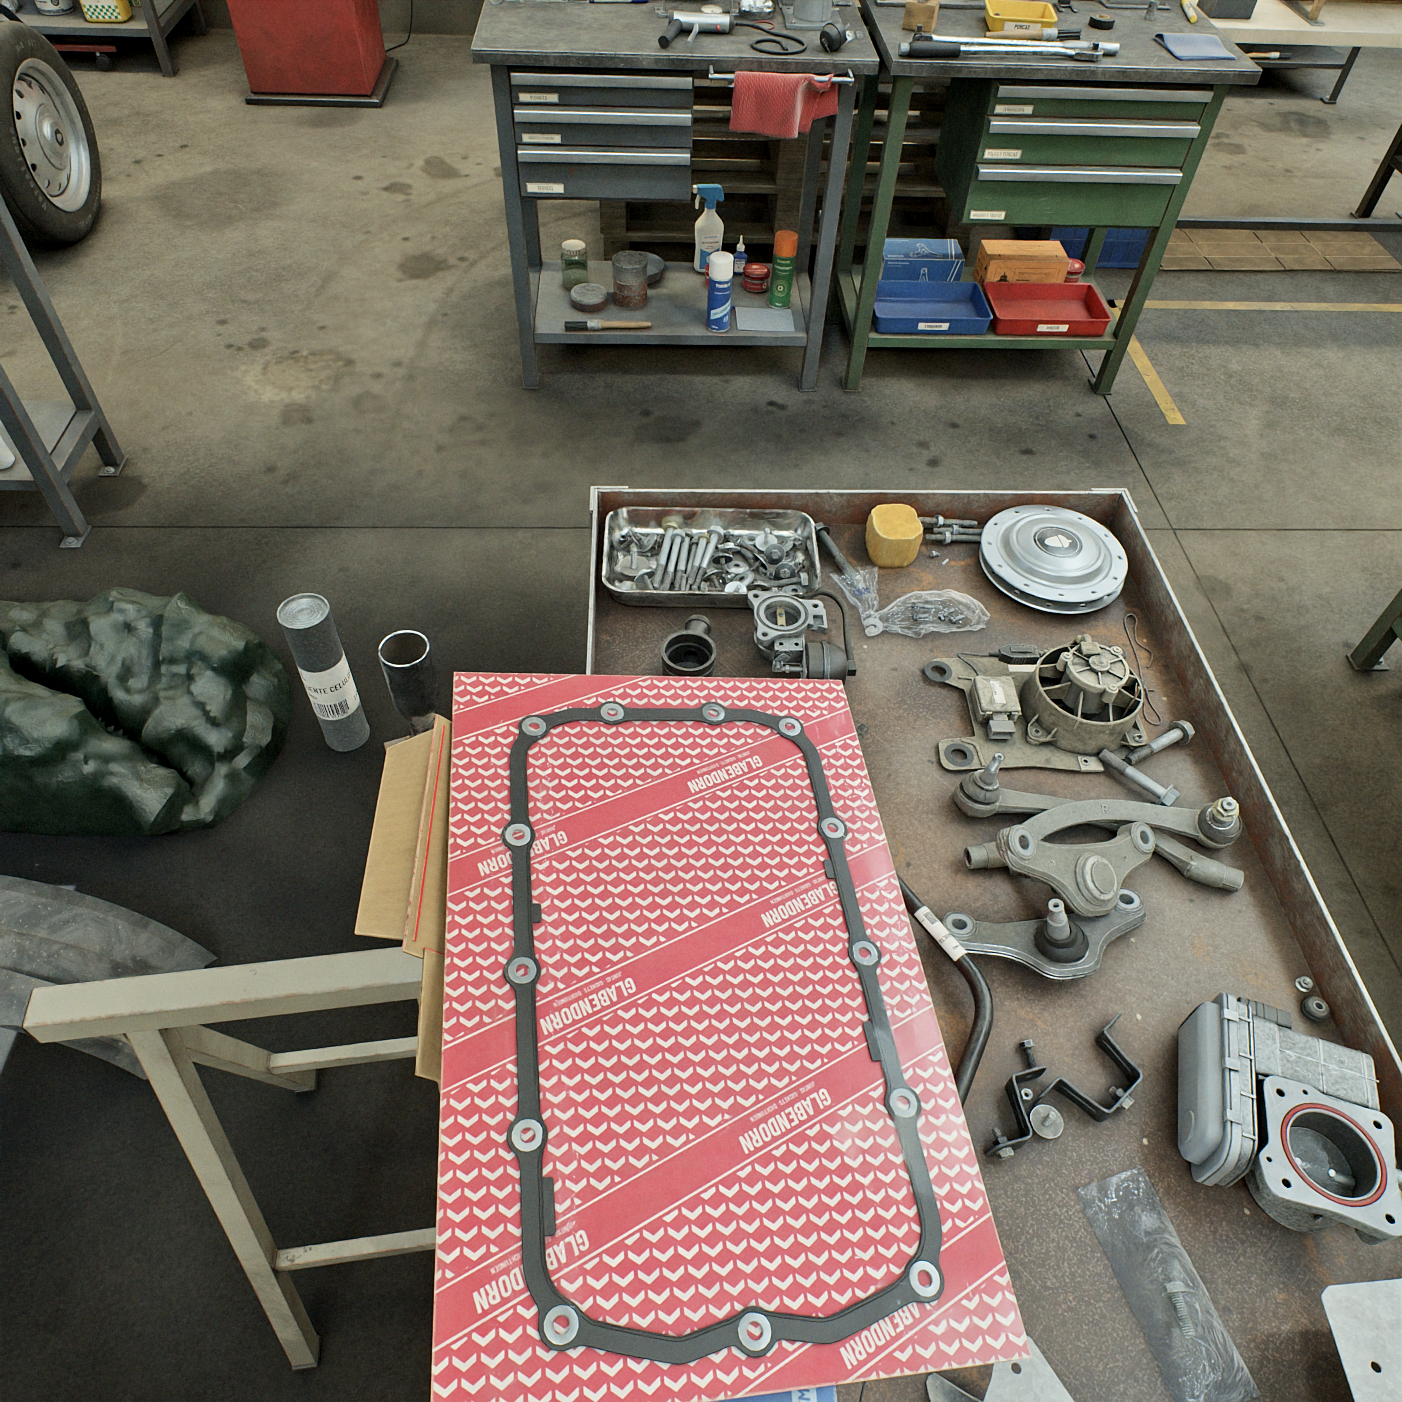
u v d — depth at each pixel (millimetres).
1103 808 962
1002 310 2982
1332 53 4588
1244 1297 729
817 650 1047
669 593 1124
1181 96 2393
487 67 4534
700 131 3016
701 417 2886
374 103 4184
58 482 2362
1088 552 1172
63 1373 1395
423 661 1808
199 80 4319
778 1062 635
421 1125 1622
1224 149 4248
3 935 1566
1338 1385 697
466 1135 576
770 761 787
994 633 1149
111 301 3166
